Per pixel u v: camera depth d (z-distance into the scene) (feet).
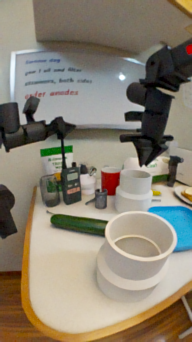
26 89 1.348
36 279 0.684
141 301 0.526
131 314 0.465
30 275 0.706
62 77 1.400
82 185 1.670
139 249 0.809
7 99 1.356
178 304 1.826
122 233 0.725
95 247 0.949
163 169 1.939
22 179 1.946
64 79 1.423
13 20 0.654
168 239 0.533
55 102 1.559
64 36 0.992
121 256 0.442
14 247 2.439
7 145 0.837
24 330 1.519
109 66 1.446
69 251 0.918
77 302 0.558
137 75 1.594
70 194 1.481
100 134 1.986
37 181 2.032
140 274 0.438
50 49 1.106
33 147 1.797
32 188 2.055
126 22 0.676
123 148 2.190
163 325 1.494
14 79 1.206
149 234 0.684
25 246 0.913
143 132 0.850
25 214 2.206
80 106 1.677
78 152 2.022
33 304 0.523
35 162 1.900
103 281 0.556
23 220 2.242
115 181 1.598
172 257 0.765
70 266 0.795
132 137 0.867
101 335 0.365
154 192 1.616
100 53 1.292
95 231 1.016
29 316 0.436
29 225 1.153
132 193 1.206
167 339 1.187
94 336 0.362
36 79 1.316
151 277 0.463
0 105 0.676
